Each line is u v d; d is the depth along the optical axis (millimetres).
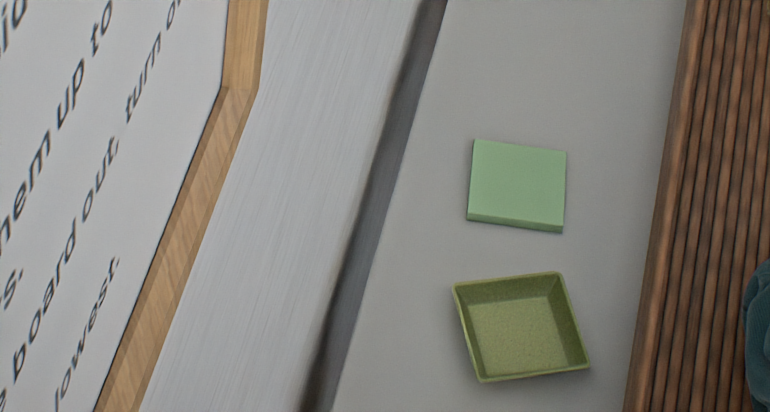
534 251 1405
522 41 1558
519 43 1556
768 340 1282
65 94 408
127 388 563
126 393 562
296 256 1084
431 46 1911
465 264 1391
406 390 1310
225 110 636
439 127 1484
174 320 707
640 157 1478
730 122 1501
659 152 1483
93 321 513
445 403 1305
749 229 1425
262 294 963
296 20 855
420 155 1462
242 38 625
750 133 1495
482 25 1567
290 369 1203
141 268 572
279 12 796
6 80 355
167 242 593
